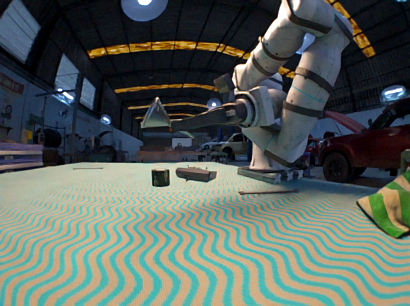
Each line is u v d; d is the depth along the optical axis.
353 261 0.069
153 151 3.488
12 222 0.089
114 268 0.099
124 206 0.268
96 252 0.115
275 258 0.117
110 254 0.119
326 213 0.188
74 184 0.384
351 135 2.336
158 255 0.132
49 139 3.184
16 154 0.441
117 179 0.535
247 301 0.070
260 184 0.462
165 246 0.151
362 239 0.091
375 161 1.718
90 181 0.455
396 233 0.056
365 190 0.230
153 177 0.456
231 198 0.338
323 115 8.742
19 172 0.384
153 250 0.140
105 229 0.169
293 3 0.194
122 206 0.267
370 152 1.841
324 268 0.080
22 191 0.207
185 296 0.079
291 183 0.436
